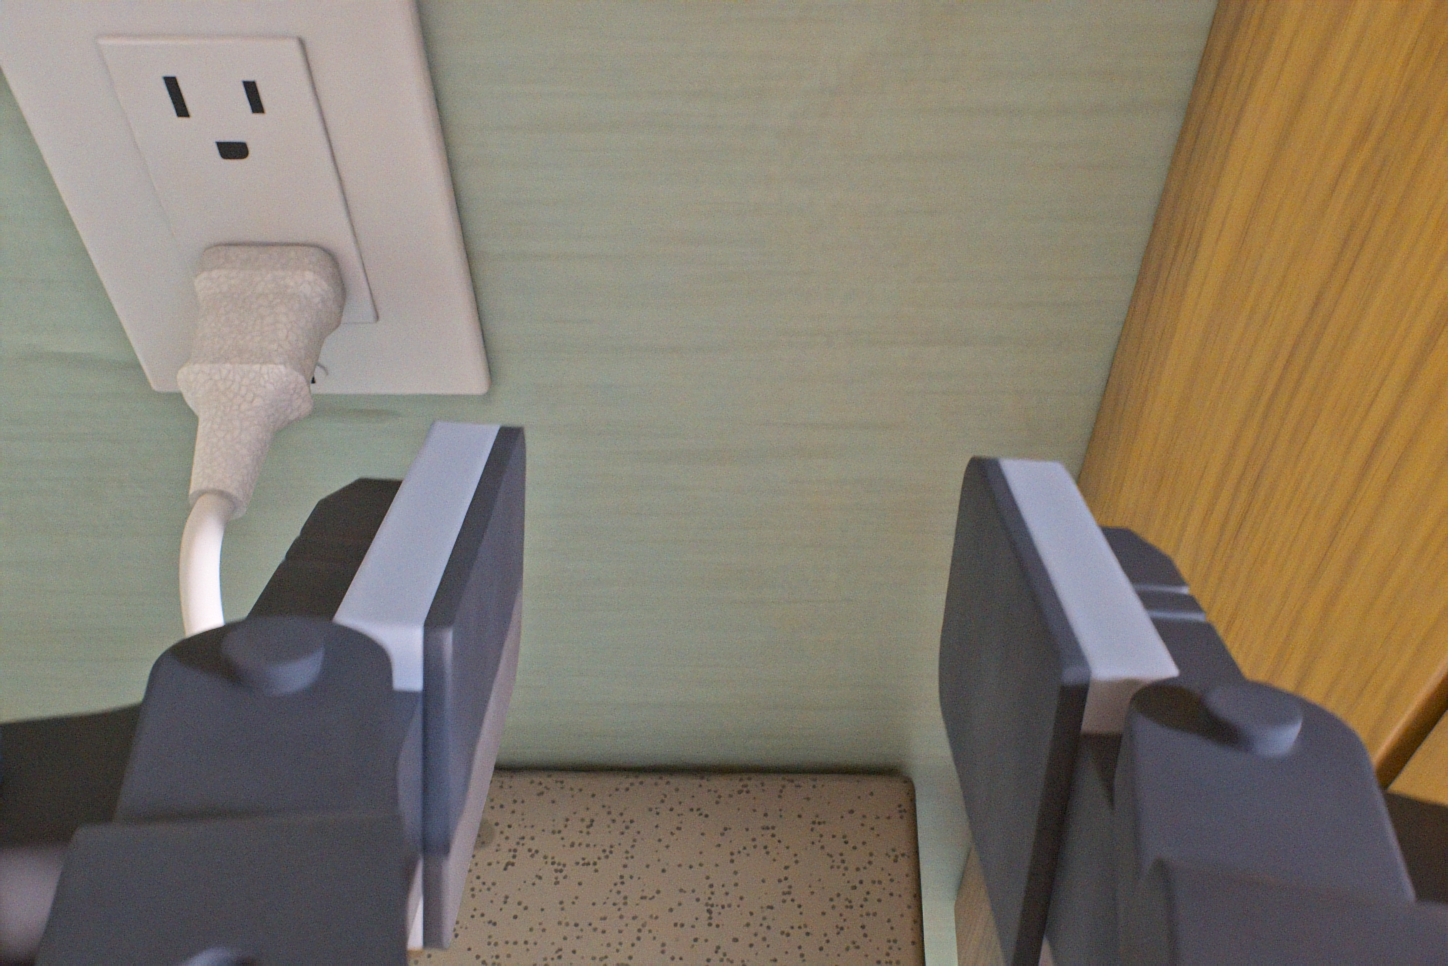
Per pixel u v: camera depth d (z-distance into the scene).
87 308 0.311
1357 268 0.188
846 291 0.302
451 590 0.093
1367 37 0.185
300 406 0.275
